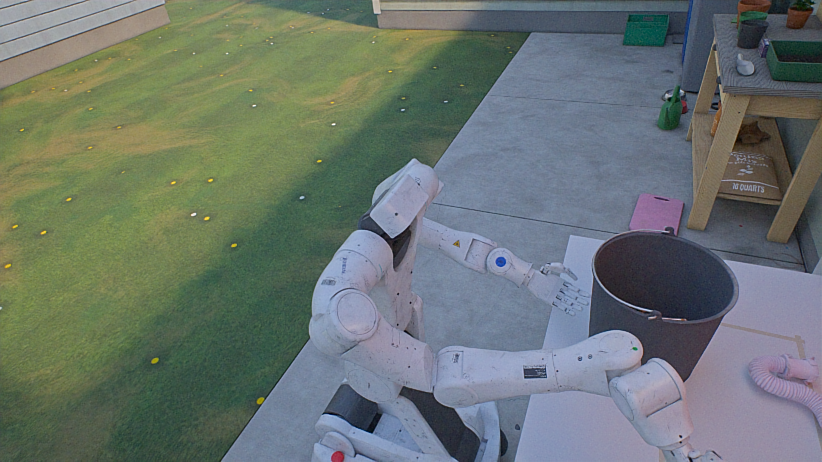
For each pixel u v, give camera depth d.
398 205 0.920
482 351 0.942
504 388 0.897
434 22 6.340
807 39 2.607
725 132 2.408
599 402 1.138
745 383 1.140
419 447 1.564
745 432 1.050
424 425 1.333
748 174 2.665
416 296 1.247
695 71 4.042
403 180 0.959
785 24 2.821
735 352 1.209
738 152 2.866
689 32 4.087
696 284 1.174
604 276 1.236
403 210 0.923
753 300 1.332
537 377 0.879
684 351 1.039
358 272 0.886
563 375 0.867
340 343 0.833
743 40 2.572
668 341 1.018
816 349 1.193
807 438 1.028
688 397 1.127
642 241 1.202
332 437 1.493
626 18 5.434
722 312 0.978
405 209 0.927
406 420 1.357
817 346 1.200
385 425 1.636
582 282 1.448
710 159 2.513
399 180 0.969
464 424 1.471
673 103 3.614
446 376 0.920
